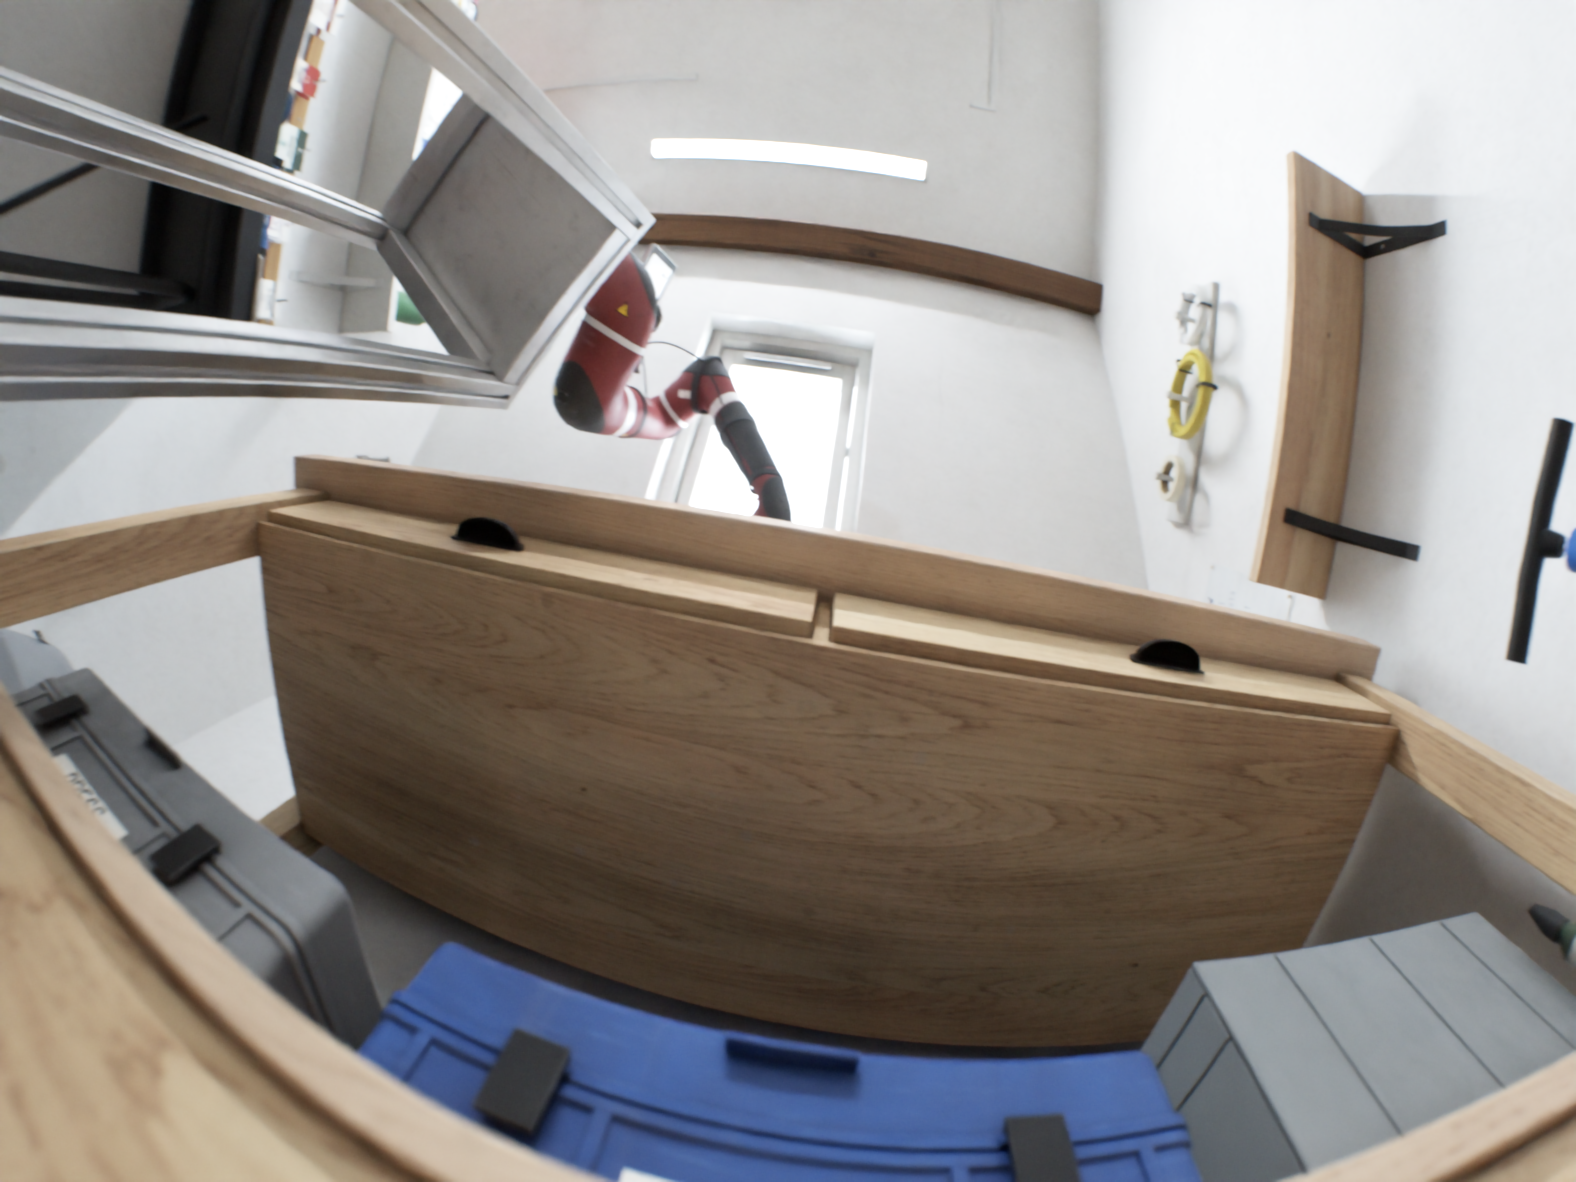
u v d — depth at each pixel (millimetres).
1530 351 291
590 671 511
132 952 78
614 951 584
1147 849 482
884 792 499
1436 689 445
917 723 483
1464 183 344
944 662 479
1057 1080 180
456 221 621
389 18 190
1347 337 617
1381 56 428
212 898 171
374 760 579
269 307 855
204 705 844
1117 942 508
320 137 877
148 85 423
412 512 655
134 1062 56
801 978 558
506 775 550
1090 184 1803
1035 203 1855
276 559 546
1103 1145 145
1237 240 967
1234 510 1009
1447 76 319
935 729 482
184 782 223
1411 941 209
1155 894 491
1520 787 236
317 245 986
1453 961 179
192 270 531
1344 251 587
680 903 554
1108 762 469
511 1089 151
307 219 466
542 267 623
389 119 1010
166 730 733
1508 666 329
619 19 1858
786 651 483
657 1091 173
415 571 516
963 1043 558
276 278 884
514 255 623
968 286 1902
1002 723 474
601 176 471
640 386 1659
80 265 313
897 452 1545
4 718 103
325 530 541
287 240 855
